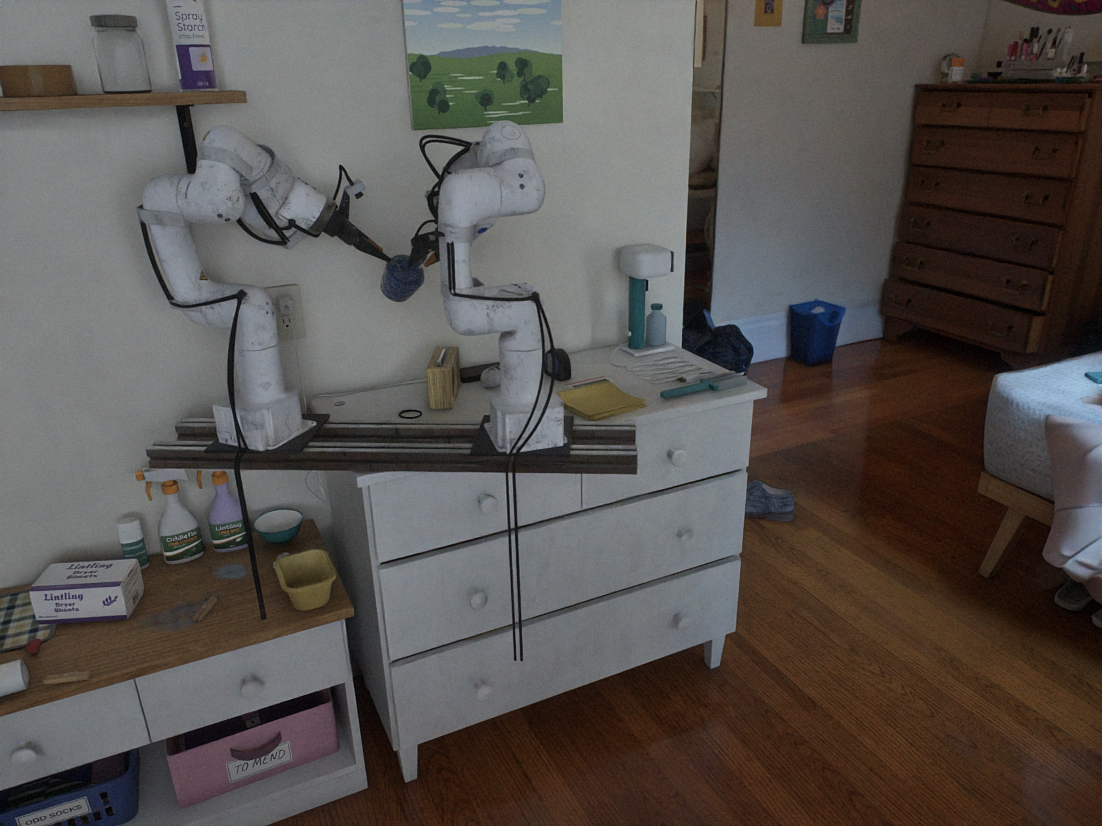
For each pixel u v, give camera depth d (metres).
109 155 1.566
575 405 1.762
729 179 3.995
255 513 1.931
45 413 1.666
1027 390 2.300
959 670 2.162
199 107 1.605
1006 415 2.324
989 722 1.990
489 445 1.497
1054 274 3.835
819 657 2.221
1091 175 3.688
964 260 4.176
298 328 1.806
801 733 1.970
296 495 1.961
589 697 2.099
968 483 3.121
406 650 1.687
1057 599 2.408
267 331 1.481
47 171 1.532
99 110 1.535
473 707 1.818
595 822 1.749
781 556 2.684
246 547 1.851
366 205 1.806
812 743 1.940
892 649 2.245
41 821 1.593
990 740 1.937
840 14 3.937
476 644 1.762
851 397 3.954
